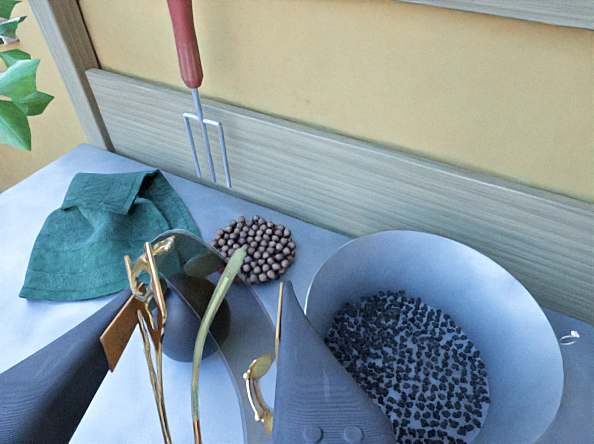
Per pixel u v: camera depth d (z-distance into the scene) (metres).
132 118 0.608
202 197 0.590
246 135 0.519
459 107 0.401
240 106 0.535
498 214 0.423
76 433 0.350
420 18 0.364
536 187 0.419
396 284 0.448
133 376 0.389
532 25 0.329
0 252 0.502
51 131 0.818
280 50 0.452
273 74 0.477
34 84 0.350
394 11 0.370
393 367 0.395
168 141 0.604
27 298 0.453
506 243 0.443
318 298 0.376
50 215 0.521
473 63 0.368
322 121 0.490
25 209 0.562
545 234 0.413
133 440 0.347
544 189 0.416
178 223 0.542
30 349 0.407
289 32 0.432
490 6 0.306
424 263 0.424
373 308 0.444
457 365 0.390
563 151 0.383
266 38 0.450
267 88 0.495
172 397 0.375
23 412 0.094
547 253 0.427
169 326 0.349
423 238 0.408
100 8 0.535
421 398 0.367
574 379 0.396
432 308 0.447
